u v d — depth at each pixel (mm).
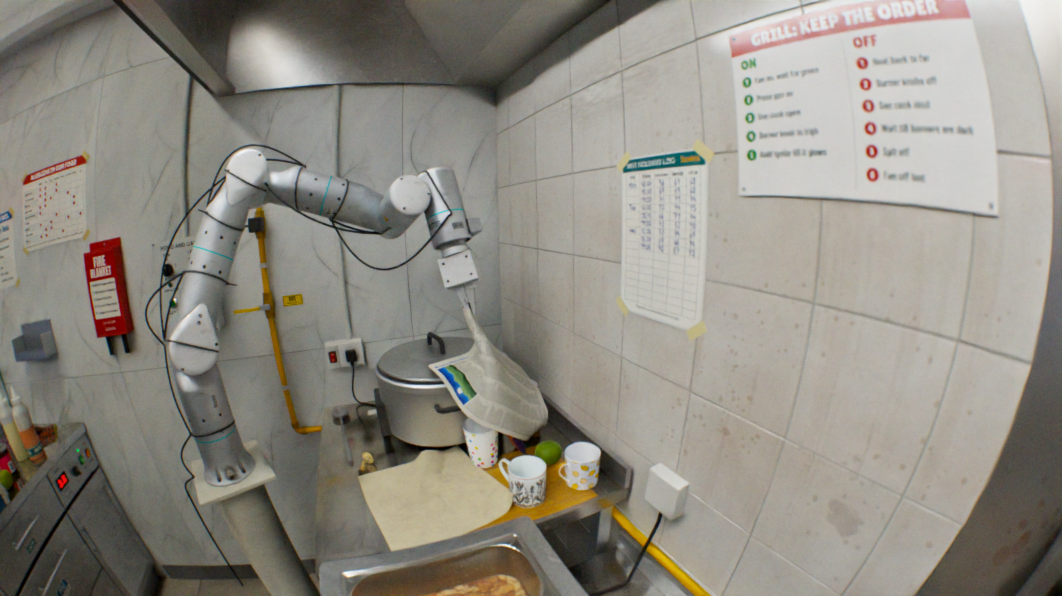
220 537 1058
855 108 294
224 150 898
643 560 726
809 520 391
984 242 186
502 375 888
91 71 527
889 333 304
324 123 1033
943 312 239
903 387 285
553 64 884
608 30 667
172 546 940
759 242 466
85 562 444
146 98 700
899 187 269
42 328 588
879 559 275
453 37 964
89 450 715
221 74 715
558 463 896
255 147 946
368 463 873
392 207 809
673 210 608
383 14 1002
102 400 772
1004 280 167
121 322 771
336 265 1150
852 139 309
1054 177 90
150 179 783
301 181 754
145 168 764
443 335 1363
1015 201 143
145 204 791
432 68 1127
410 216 829
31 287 541
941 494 218
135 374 848
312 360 1167
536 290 1141
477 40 889
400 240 1230
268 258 1042
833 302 372
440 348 996
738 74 431
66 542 395
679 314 626
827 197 357
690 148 552
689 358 616
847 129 311
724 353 545
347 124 1068
